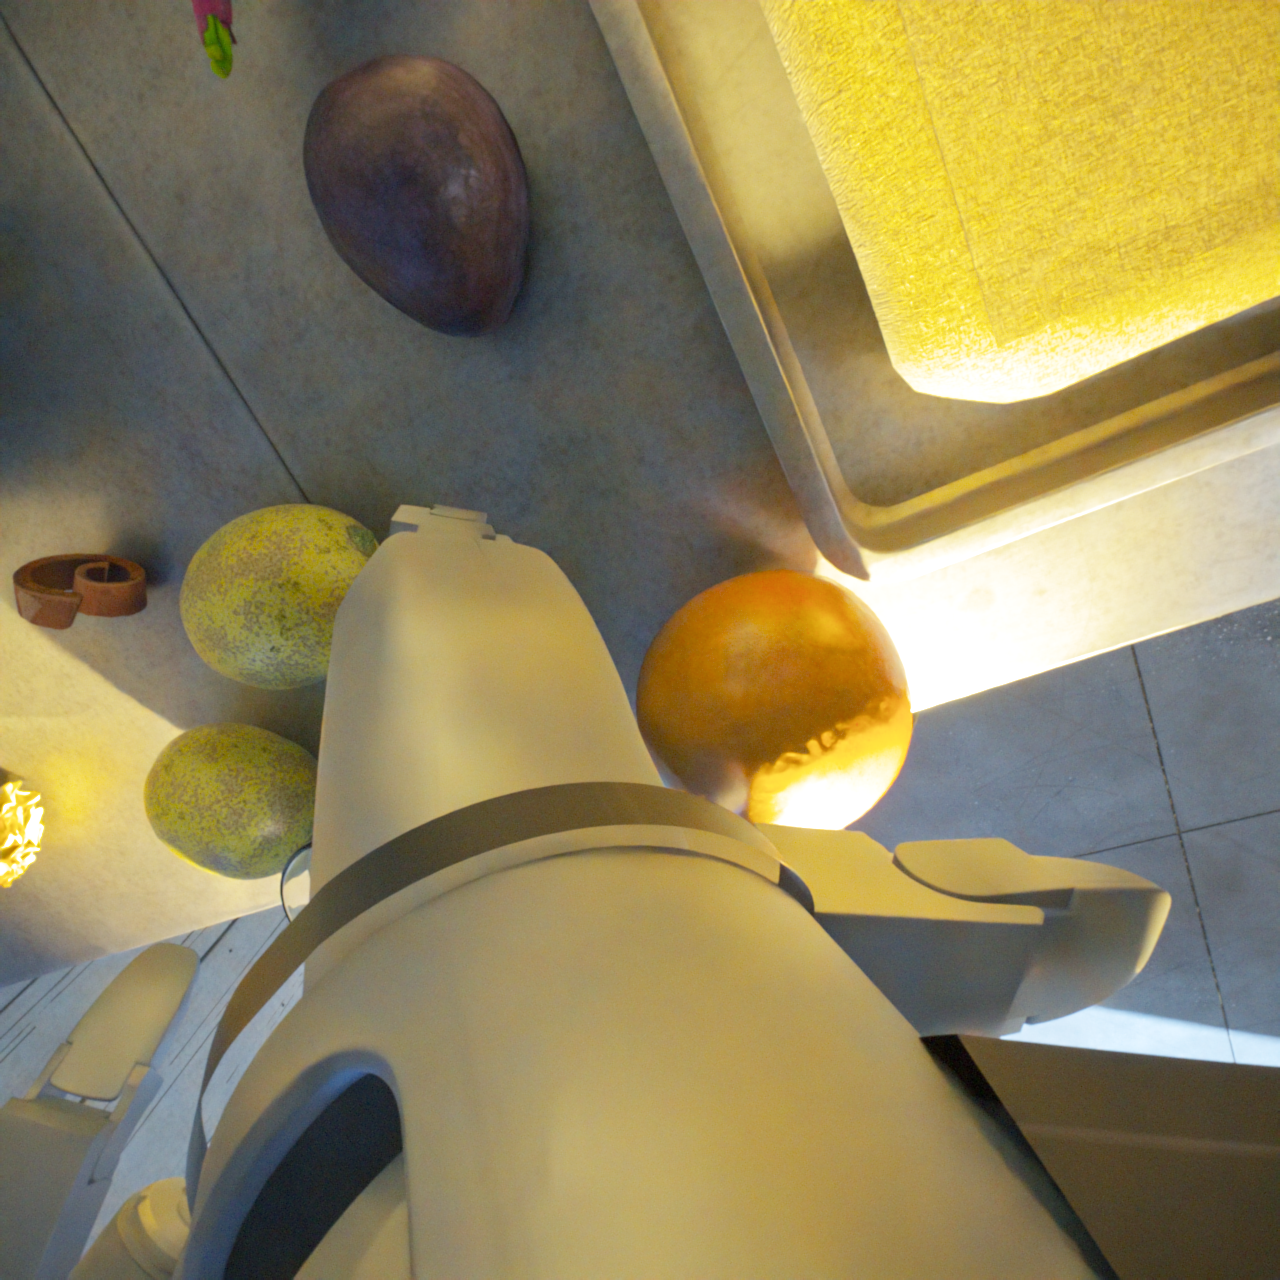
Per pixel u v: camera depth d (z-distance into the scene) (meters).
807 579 0.243
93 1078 0.186
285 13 0.242
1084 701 1.195
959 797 1.316
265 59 0.249
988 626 0.292
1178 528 0.264
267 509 0.283
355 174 0.212
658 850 0.058
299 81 0.250
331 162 0.212
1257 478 0.252
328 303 0.282
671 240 0.252
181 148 0.266
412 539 0.111
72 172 0.277
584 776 0.073
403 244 0.224
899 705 0.227
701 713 0.221
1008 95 0.171
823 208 0.237
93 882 0.471
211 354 0.300
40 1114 0.175
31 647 0.389
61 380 0.316
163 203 0.276
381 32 0.240
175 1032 0.205
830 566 0.293
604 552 0.307
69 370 0.314
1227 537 0.262
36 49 0.260
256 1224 0.057
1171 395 0.242
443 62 0.211
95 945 0.503
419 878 0.052
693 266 0.254
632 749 0.082
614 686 0.089
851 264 0.242
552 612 0.095
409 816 0.066
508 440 0.293
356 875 0.056
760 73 0.224
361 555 0.285
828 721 0.212
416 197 0.213
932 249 0.190
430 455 0.302
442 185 0.213
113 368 0.310
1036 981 0.103
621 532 0.302
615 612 0.319
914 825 1.360
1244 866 1.277
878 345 0.251
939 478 0.267
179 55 0.253
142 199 0.277
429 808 0.066
